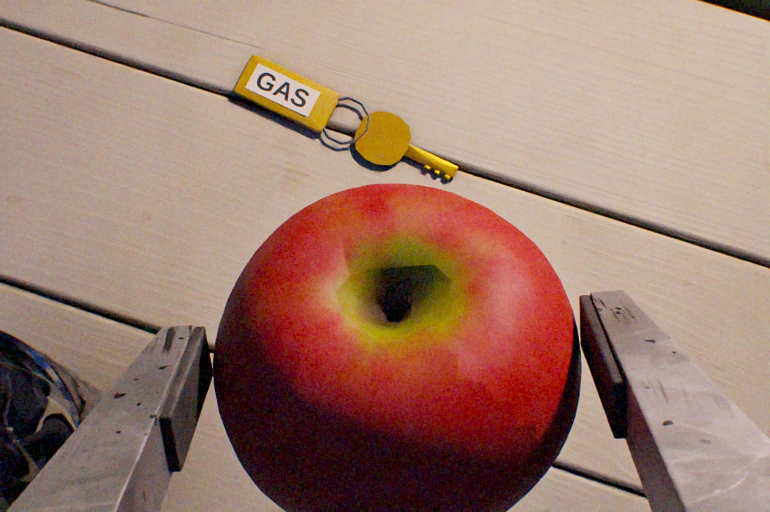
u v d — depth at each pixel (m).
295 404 0.168
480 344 0.168
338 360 0.167
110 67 0.479
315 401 0.166
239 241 0.463
